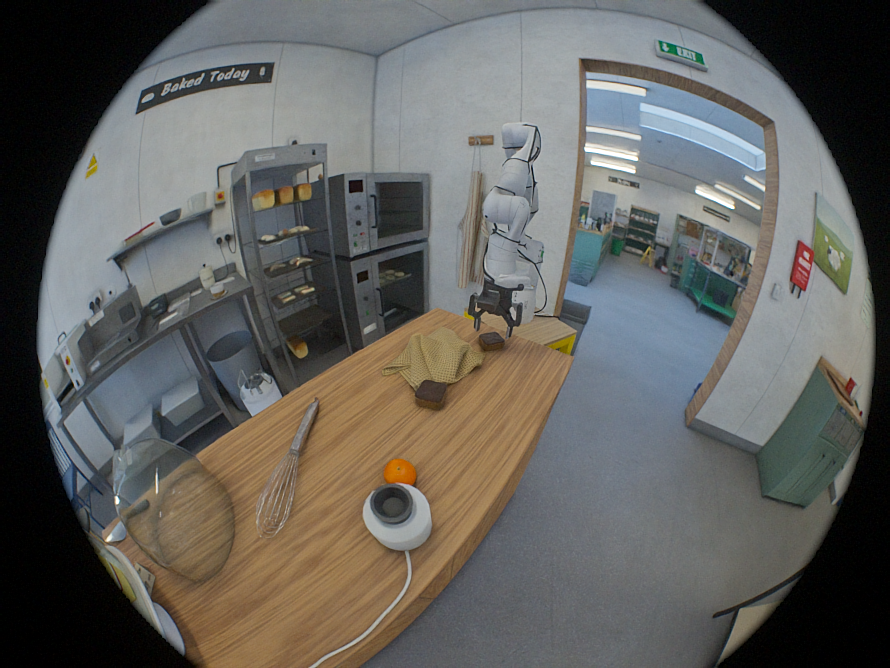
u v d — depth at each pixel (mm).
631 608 508
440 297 2400
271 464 362
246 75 689
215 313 1425
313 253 1891
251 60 618
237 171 967
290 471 329
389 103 1679
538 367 646
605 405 1698
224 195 1125
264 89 908
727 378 1106
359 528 298
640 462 1246
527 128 538
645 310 3274
